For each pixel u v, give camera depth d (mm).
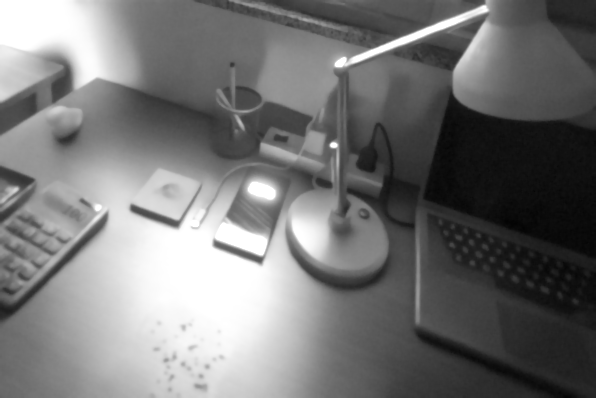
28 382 395
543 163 627
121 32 860
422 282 540
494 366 474
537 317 520
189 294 495
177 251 544
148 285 497
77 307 463
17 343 423
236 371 430
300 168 714
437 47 681
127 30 853
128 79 889
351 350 466
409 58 668
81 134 718
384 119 736
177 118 801
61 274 493
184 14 801
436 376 455
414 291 535
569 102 381
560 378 458
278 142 733
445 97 663
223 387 415
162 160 691
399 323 502
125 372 414
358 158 703
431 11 683
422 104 707
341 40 694
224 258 545
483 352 472
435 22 685
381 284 546
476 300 528
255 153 743
